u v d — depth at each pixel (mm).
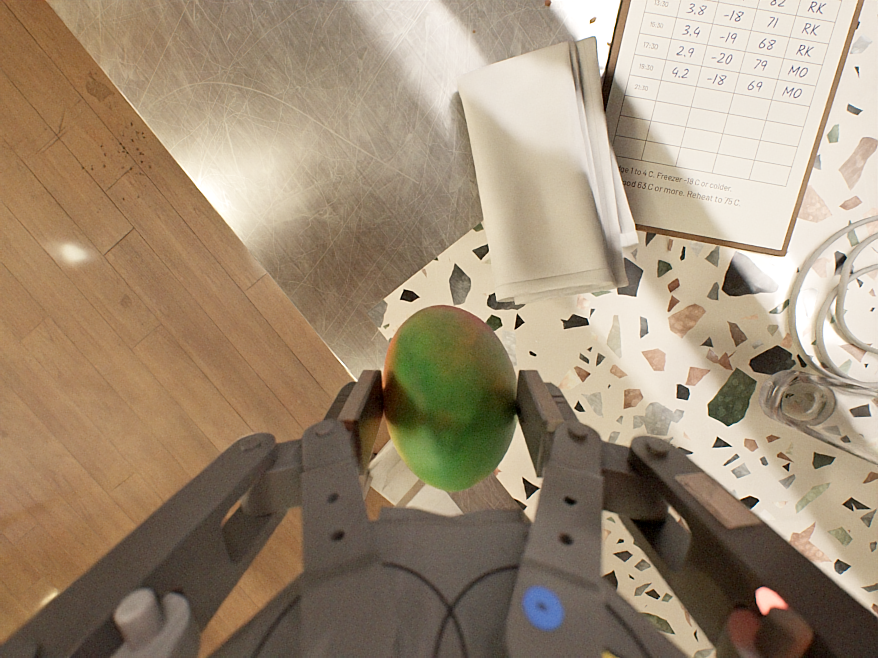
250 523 91
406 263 372
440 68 348
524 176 308
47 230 1298
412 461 123
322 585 51
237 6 348
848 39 327
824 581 57
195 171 369
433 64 347
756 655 54
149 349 1340
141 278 1308
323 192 367
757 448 381
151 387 1359
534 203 304
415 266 372
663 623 411
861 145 340
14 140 1262
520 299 309
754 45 329
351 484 72
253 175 367
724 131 339
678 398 378
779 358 368
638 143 344
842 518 387
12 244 1310
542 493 69
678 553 82
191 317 1319
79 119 1245
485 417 122
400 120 355
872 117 337
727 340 368
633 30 332
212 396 1354
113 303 1323
